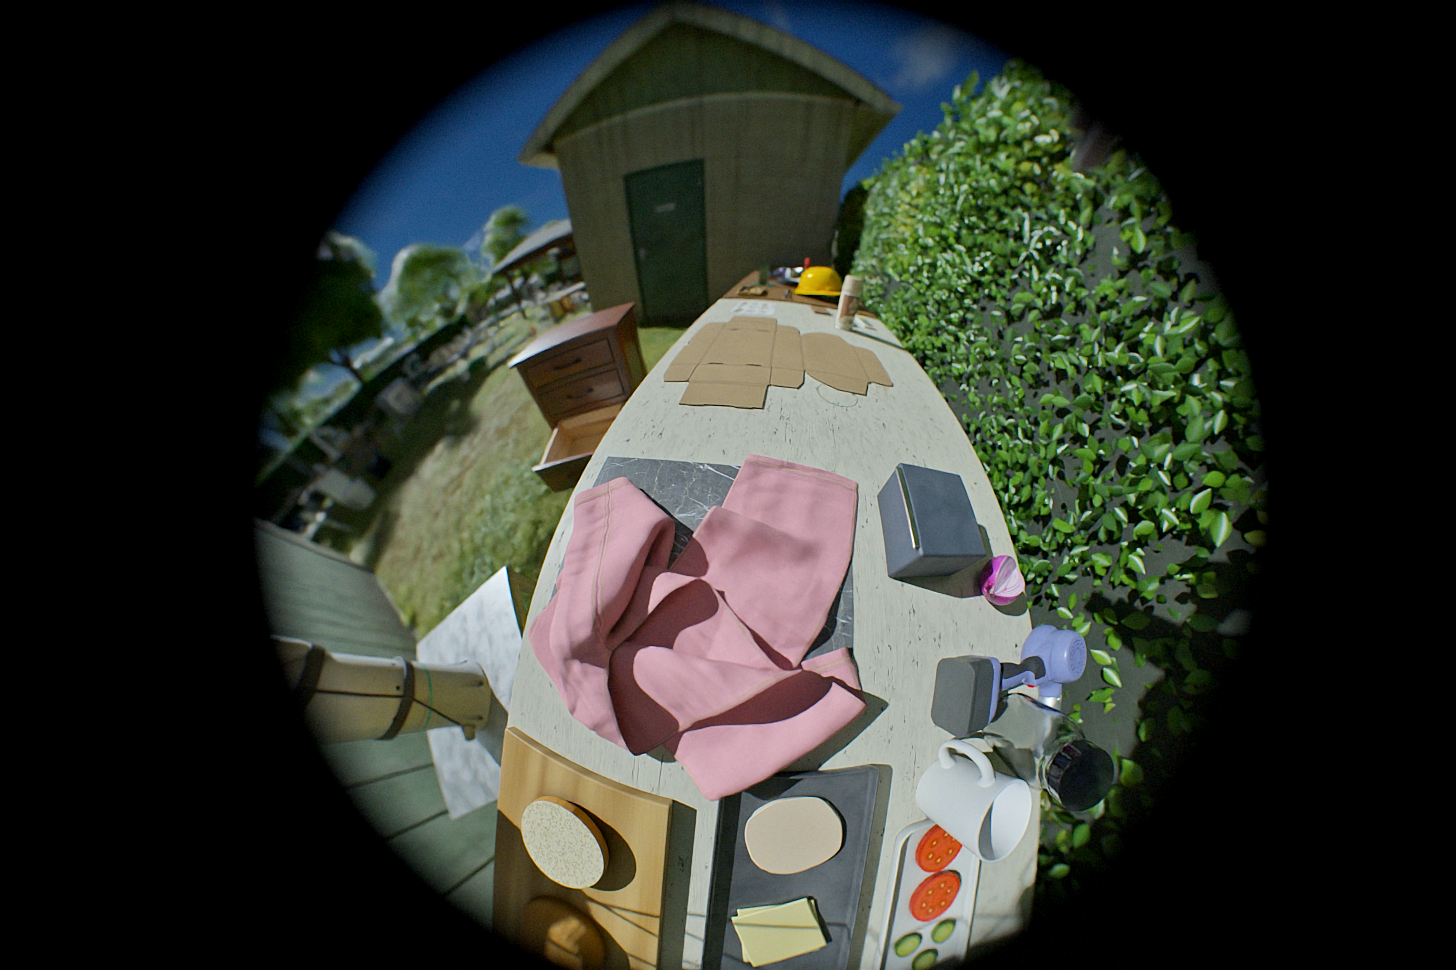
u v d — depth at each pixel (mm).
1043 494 245
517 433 1447
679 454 354
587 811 82
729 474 336
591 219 1272
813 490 325
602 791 100
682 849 80
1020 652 188
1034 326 229
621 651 184
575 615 174
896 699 185
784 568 267
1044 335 203
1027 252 170
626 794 105
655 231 1580
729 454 357
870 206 815
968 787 75
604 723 136
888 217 635
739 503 310
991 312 336
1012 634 206
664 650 188
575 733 140
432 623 536
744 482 327
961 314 425
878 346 664
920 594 252
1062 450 219
